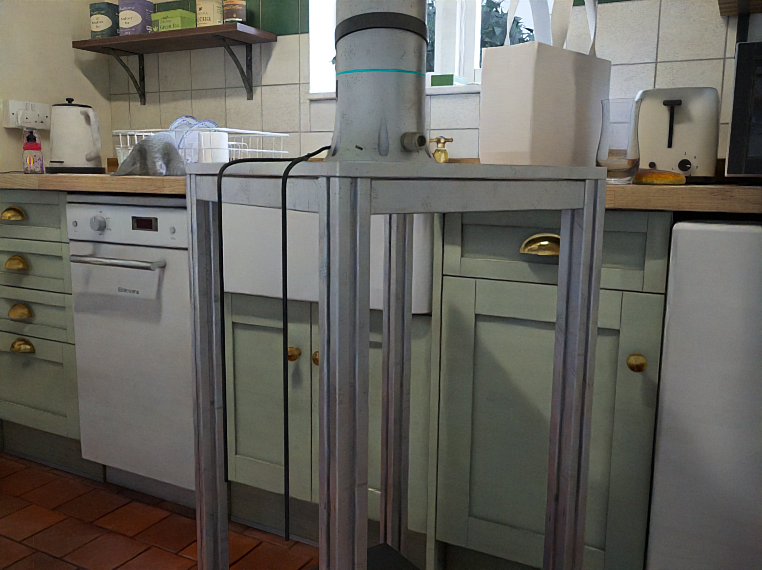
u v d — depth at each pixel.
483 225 1.336
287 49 2.195
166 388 1.773
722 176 1.640
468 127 1.949
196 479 1.118
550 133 1.304
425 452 1.465
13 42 2.238
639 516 1.261
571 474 0.937
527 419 1.346
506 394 1.359
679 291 1.136
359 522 0.745
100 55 2.538
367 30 0.885
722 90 1.645
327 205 0.697
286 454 0.748
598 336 1.260
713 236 1.101
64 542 1.726
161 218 1.698
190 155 2.084
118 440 1.887
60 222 1.898
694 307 1.128
